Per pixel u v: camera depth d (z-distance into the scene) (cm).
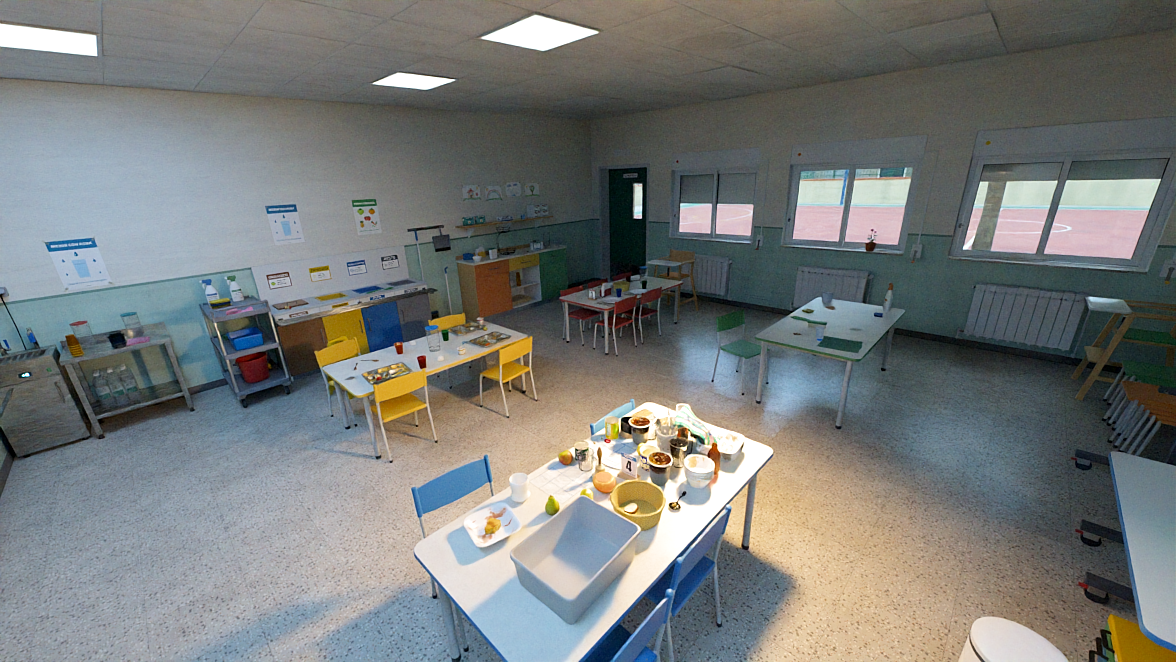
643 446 218.3
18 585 246.4
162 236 428.3
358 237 554.0
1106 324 391.6
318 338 497.3
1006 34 351.5
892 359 477.2
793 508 276.5
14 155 357.3
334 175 521.0
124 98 392.6
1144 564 147.7
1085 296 419.9
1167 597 136.5
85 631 218.6
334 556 256.2
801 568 235.2
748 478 207.6
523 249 723.1
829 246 580.5
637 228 801.7
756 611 213.5
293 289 512.0
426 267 625.9
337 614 221.5
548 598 146.2
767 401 403.5
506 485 308.9
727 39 330.6
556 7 252.6
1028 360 460.6
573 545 174.1
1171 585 140.2
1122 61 377.4
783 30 314.8
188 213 438.1
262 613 223.8
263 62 335.9
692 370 472.6
